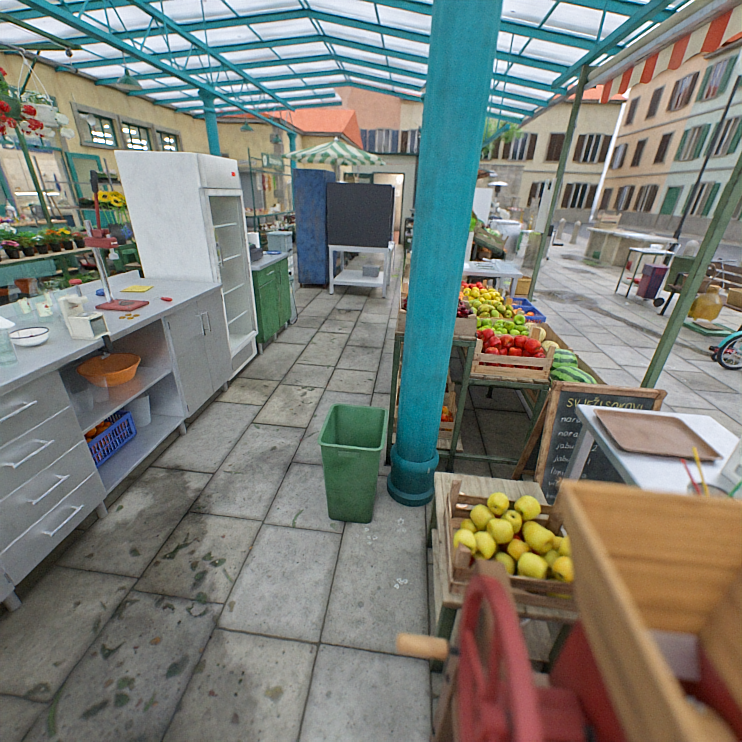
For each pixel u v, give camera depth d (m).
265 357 3.564
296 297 5.595
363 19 5.991
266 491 1.986
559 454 1.679
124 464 1.928
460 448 2.150
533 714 0.371
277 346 3.824
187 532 1.734
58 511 1.486
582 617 0.519
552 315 5.203
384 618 1.414
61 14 3.250
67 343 1.541
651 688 0.315
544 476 1.712
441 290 1.434
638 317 5.264
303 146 16.145
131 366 1.983
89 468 1.620
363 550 1.679
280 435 2.442
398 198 15.359
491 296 2.749
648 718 0.336
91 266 6.745
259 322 3.447
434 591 1.392
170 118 11.369
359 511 1.770
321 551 1.667
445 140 1.209
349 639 1.343
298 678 1.230
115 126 9.394
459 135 1.198
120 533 1.716
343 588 1.515
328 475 1.673
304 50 7.730
